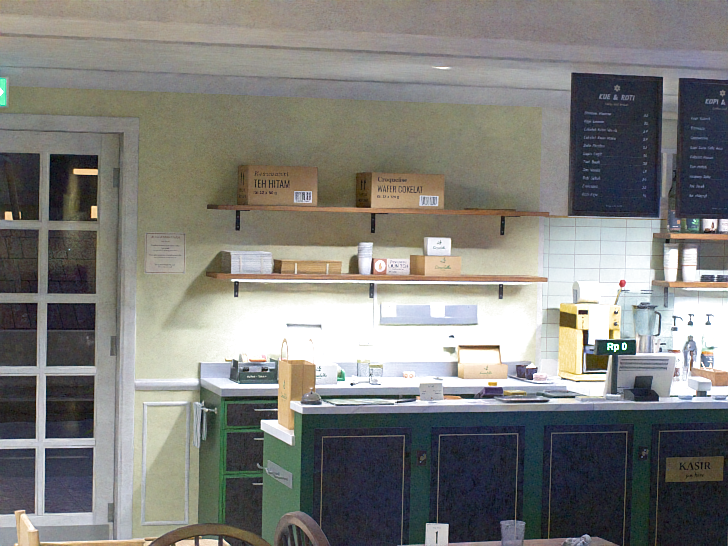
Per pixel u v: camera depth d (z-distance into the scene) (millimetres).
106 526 9147
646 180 7543
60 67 8767
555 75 8561
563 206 9690
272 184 8961
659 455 7303
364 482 6942
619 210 7514
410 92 9382
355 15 4551
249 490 8749
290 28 4504
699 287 9706
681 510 7343
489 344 9601
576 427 7191
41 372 9023
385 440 6960
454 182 9504
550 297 9688
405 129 9412
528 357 9670
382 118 9373
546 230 9664
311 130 9265
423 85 9347
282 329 9267
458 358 9495
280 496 7166
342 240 9339
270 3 4486
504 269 9607
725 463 7392
